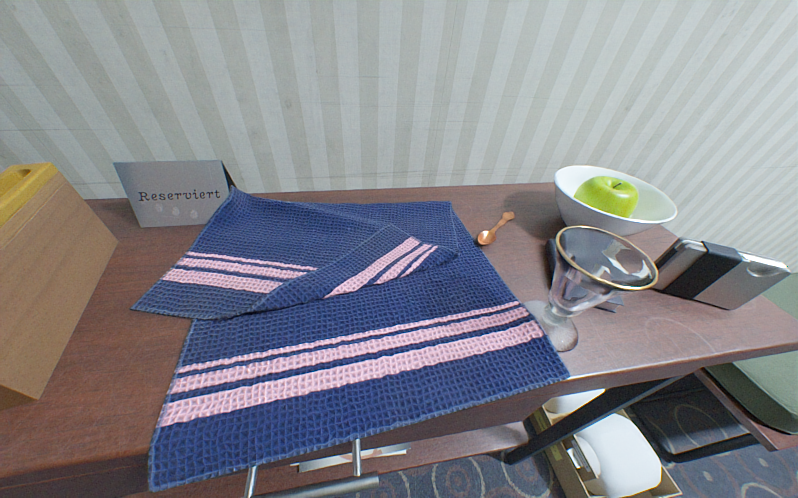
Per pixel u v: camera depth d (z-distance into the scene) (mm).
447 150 447
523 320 275
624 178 416
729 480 839
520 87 398
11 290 206
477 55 362
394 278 308
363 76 357
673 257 301
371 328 266
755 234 777
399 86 372
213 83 336
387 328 267
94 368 227
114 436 194
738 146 543
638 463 732
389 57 347
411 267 312
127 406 208
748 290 289
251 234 355
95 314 264
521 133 448
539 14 342
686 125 490
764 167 596
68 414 202
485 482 804
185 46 309
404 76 365
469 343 260
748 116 498
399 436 280
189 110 351
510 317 282
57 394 212
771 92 472
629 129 476
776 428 632
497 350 256
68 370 225
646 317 297
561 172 417
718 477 843
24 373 203
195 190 351
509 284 321
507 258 354
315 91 360
